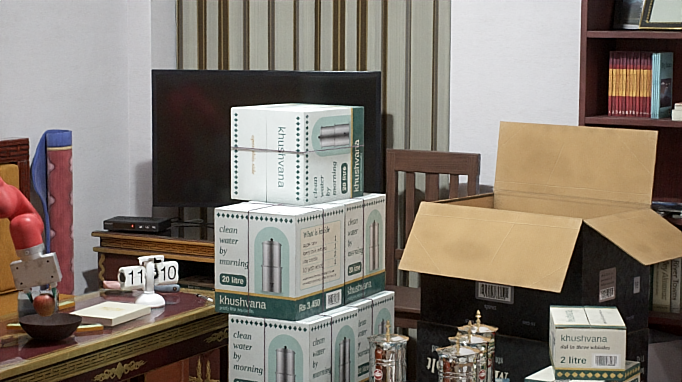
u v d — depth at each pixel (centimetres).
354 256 482.4
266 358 458.1
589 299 500.9
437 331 535.4
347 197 486.9
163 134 607.4
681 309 550.6
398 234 633.5
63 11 627.6
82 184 645.0
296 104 499.1
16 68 604.5
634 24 563.4
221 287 464.2
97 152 652.7
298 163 468.6
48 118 623.3
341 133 482.0
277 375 456.8
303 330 450.8
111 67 657.7
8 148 588.8
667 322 541.8
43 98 619.8
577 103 585.3
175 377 568.9
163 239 610.6
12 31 601.2
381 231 498.5
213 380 608.2
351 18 632.3
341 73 600.7
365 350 485.0
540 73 591.1
